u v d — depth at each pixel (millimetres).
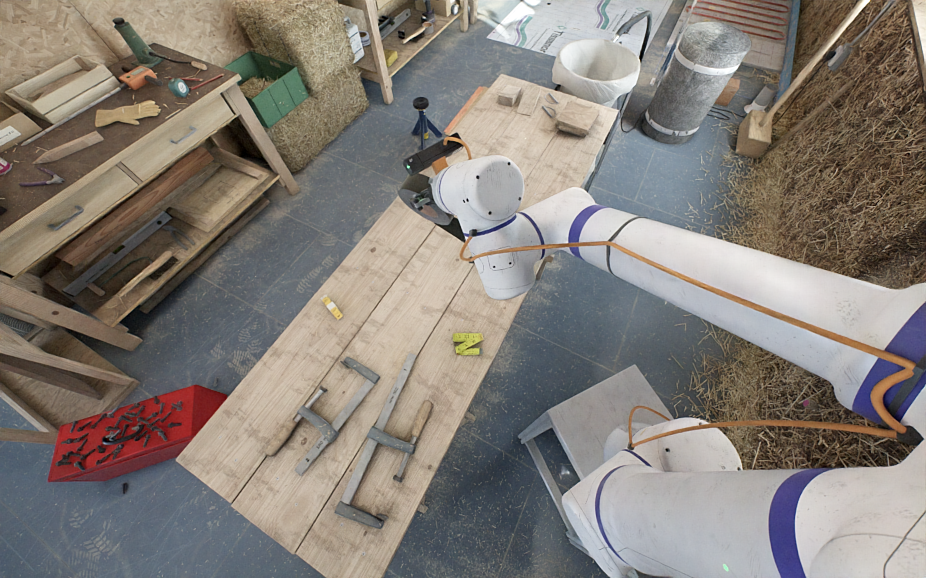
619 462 720
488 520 1473
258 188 2154
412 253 1221
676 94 2364
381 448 915
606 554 616
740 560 304
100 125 1505
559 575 1383
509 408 1697
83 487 1536
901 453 1004
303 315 1104
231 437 929
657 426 763
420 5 3247
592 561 1405
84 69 1665
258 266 2105
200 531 1456
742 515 310
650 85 3018
